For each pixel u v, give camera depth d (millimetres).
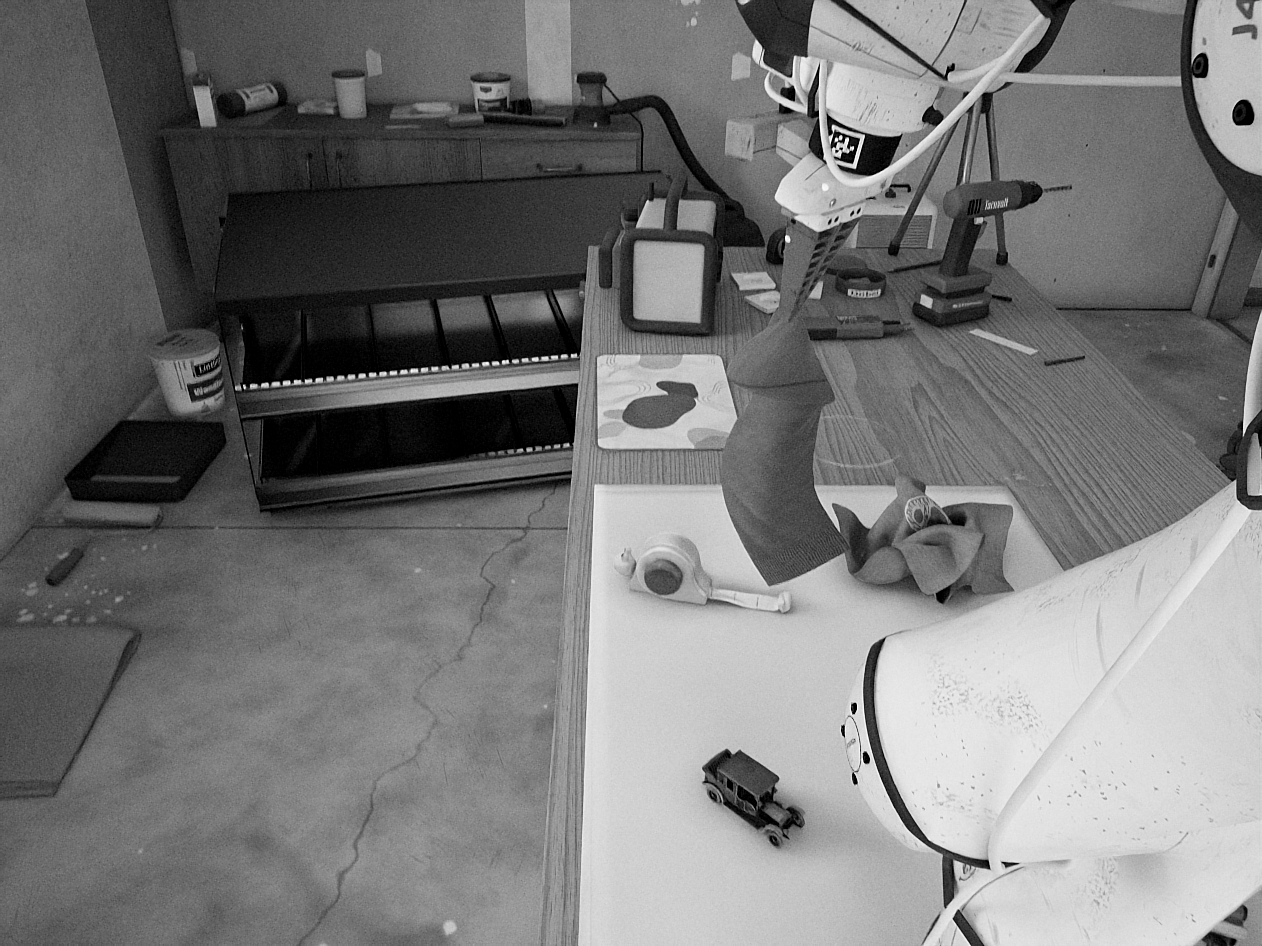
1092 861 496
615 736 911
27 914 1605
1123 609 362
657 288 1680
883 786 429
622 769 877
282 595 2319
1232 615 307
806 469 885
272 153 3175
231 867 1685
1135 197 3691
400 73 3443
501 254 2489
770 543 928
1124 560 382
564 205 2745
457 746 1924
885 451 1371
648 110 3515
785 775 873
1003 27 536
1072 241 3774
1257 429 304
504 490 2725
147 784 1836
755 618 1058
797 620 1056
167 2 3317
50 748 1879
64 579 2362
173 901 1628
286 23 3359
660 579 1056
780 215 3711
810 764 884
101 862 1691
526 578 2385
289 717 1985
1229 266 3740
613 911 757
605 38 3394
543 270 2429
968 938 508
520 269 2428
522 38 3391
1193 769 345
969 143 1844
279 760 1889
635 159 3197
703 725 924
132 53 3077
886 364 1617
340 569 2408
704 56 3426
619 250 1720
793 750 898
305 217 2613
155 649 2154
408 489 2614
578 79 3162
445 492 2679
